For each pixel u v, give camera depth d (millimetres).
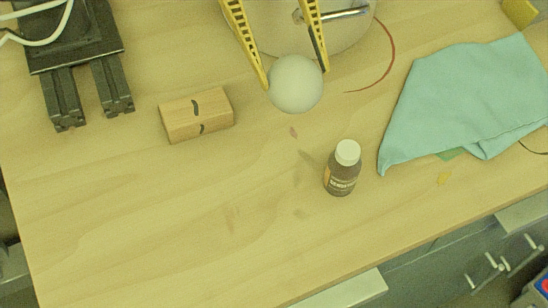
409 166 808
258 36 862
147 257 728
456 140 818
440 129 825
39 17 773
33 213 749
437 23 937
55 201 758
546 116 836
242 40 630
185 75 865
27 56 811
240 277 721
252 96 852
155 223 750
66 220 746
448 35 926
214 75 867
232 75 869
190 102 796
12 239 1521
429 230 763
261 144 814
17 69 856
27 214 748
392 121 826
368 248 747
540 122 834
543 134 843
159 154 799
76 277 711
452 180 800
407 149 812
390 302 1143
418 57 901
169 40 895
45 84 797
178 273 720
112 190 769
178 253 732
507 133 818
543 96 852
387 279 942
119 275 715
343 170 727
